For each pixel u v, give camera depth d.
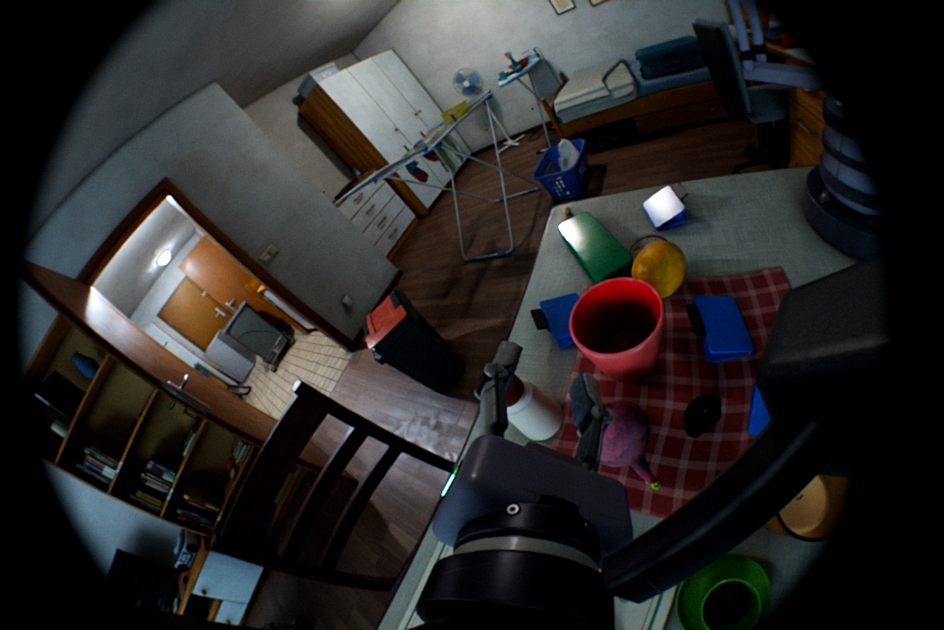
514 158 3.156
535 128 3.413
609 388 0.340
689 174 1.396
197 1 0.656
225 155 1.609
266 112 2.461
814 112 0.432
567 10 1.978
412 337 1.292
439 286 2.271
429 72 3.210
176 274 4.083
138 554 0.922
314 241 2.197
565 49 2.381
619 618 0.164
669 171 1.522
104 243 1.024
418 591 0.286
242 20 1.061
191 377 1.272
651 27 1.755
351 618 0.896
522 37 2.438
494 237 2.253
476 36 2.596
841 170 0.154
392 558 1.049
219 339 4.038
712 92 1.323
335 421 1.973
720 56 0.676
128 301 2.945
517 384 0.301
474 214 2.745
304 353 3.185
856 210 0.156
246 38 1.271
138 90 0.821
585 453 0.102
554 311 0.443
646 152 1.785
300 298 2.113
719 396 0.244
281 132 2.627
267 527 1.504
